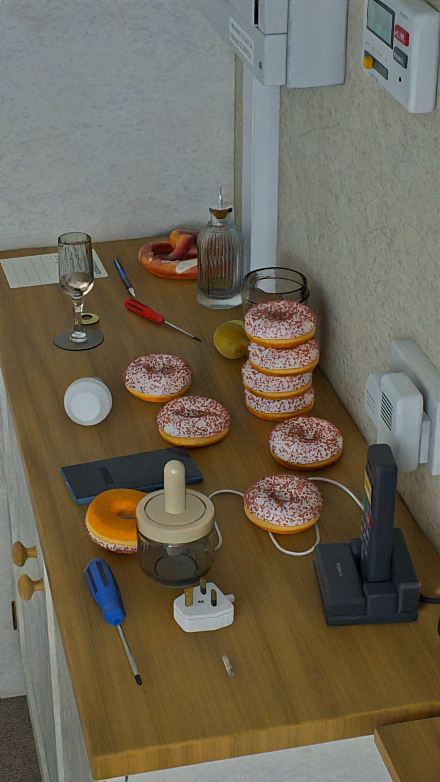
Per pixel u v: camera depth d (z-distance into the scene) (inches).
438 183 57.58
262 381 70.78
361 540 59.06
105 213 90.70
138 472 67.14
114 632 57.67
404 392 57.67
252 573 61.08
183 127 89.20
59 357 77.84
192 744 52.35
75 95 86.68
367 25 60.02
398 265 63.29
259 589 60.12
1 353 78.27
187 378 73.79
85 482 66.39
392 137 62.22
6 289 85.20
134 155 89.33
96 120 87.71
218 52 87.45
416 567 61.47
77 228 90.74
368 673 55.55
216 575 60.96
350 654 56.52
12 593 102.74
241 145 88.91
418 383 59.40
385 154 63.34
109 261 88.68
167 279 86.44
